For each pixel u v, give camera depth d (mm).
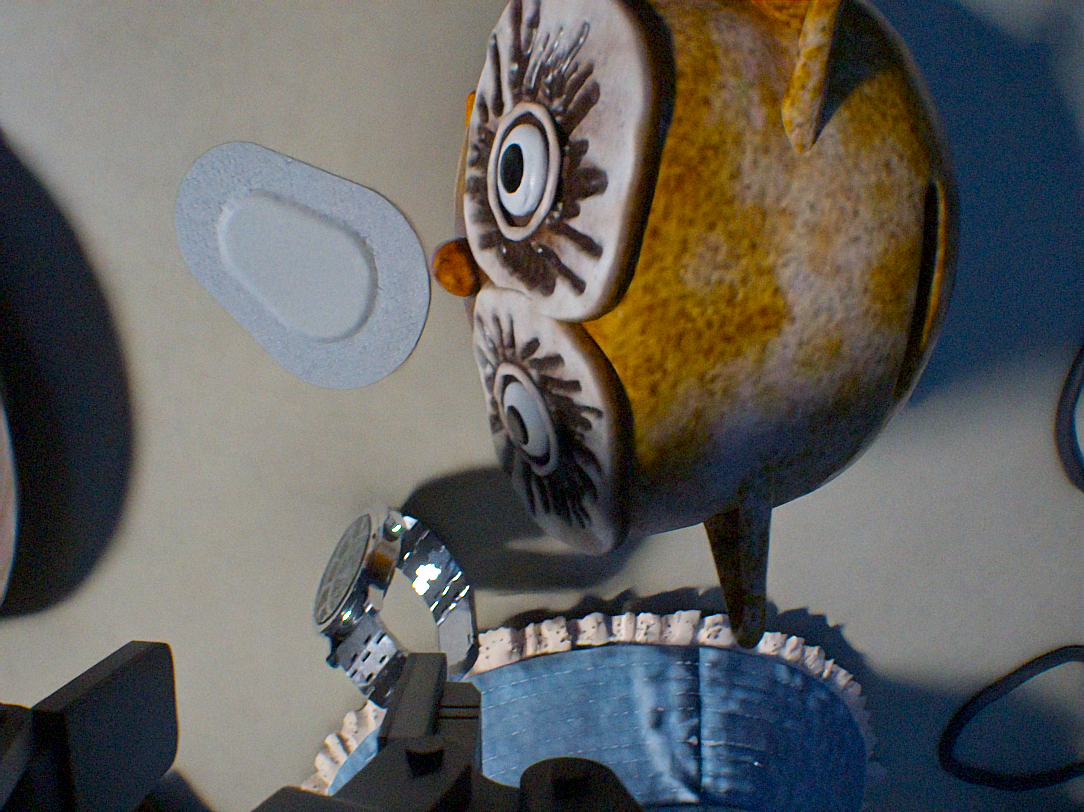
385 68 189
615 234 99
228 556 240
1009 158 221
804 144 103
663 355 109
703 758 242
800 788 256
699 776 239
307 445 228
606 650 255
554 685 251
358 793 78
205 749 274
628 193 97
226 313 208
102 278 198
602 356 110
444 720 110
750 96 99
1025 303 244
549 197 107
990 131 217
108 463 221
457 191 147
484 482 242
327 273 206
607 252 100
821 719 276
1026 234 233
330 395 223
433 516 245
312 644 259
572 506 130
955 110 213
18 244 190
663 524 129
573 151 105
